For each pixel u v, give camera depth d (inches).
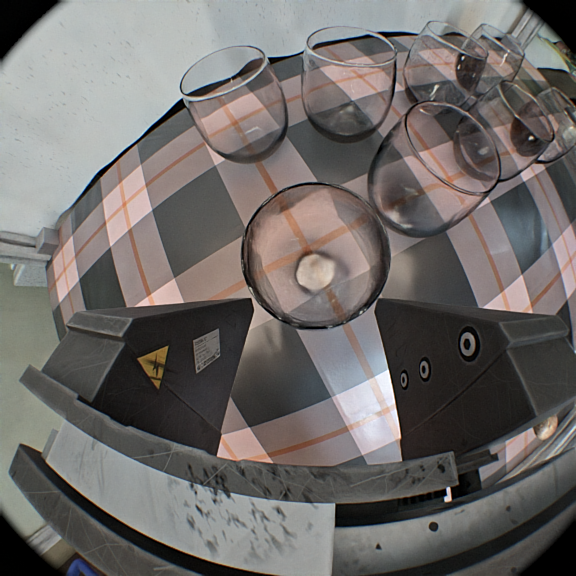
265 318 8.23
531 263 6.72
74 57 3.07
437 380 1.98
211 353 2.88
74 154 7.53
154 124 13.10
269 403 8.13
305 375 7.99
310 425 7.90
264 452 8.10
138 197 9.23
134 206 9.25
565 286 6.24
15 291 23.30
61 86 3.69
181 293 8.71
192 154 8.89
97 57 3.88
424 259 7.54
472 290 7.22
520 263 6.84
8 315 20.41
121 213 9.37
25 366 20.96
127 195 9.36
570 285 6.15
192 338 2.42
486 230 7.15
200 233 8.67
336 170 8.04
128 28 3.62
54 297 10.22
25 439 14.12
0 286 19.68
